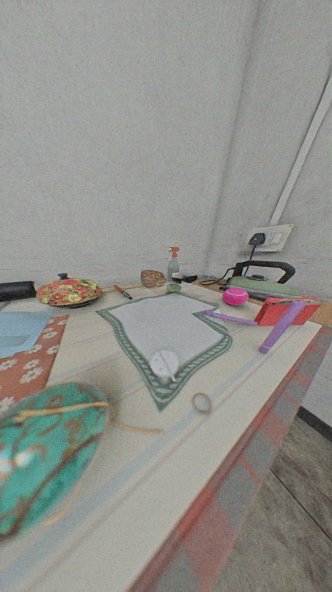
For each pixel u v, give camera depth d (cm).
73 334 23.0
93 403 8.9
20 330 22.4
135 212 46.8
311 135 35.6
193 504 7.9
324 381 50.3
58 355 18.5
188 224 60.9
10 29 22.6
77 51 26.7
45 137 29.7
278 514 38.9
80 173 35.2
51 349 19.4
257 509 39.6
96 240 44.8
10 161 28.9
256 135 45.4
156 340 21.5
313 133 35.2
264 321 25.4
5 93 25.0
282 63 36.7
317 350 20.3
